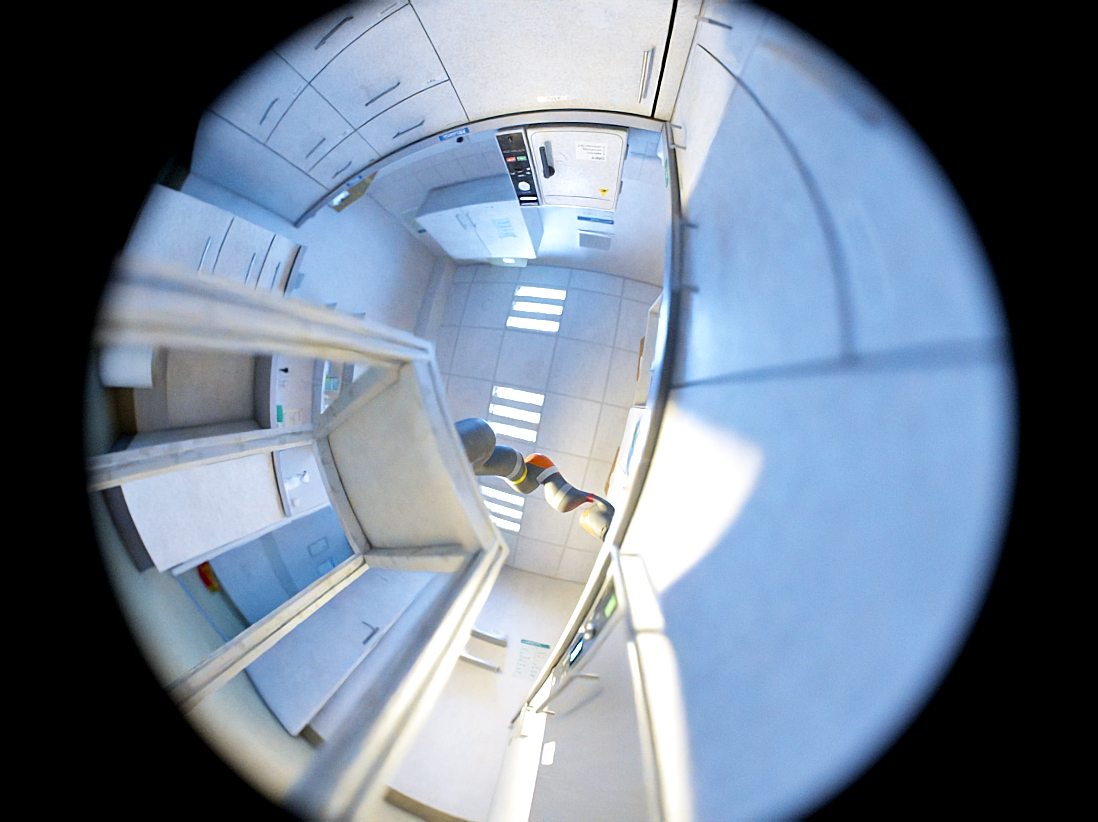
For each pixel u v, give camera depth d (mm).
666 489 232
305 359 893
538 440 2207
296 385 864
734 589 83
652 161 546
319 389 987
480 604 196
